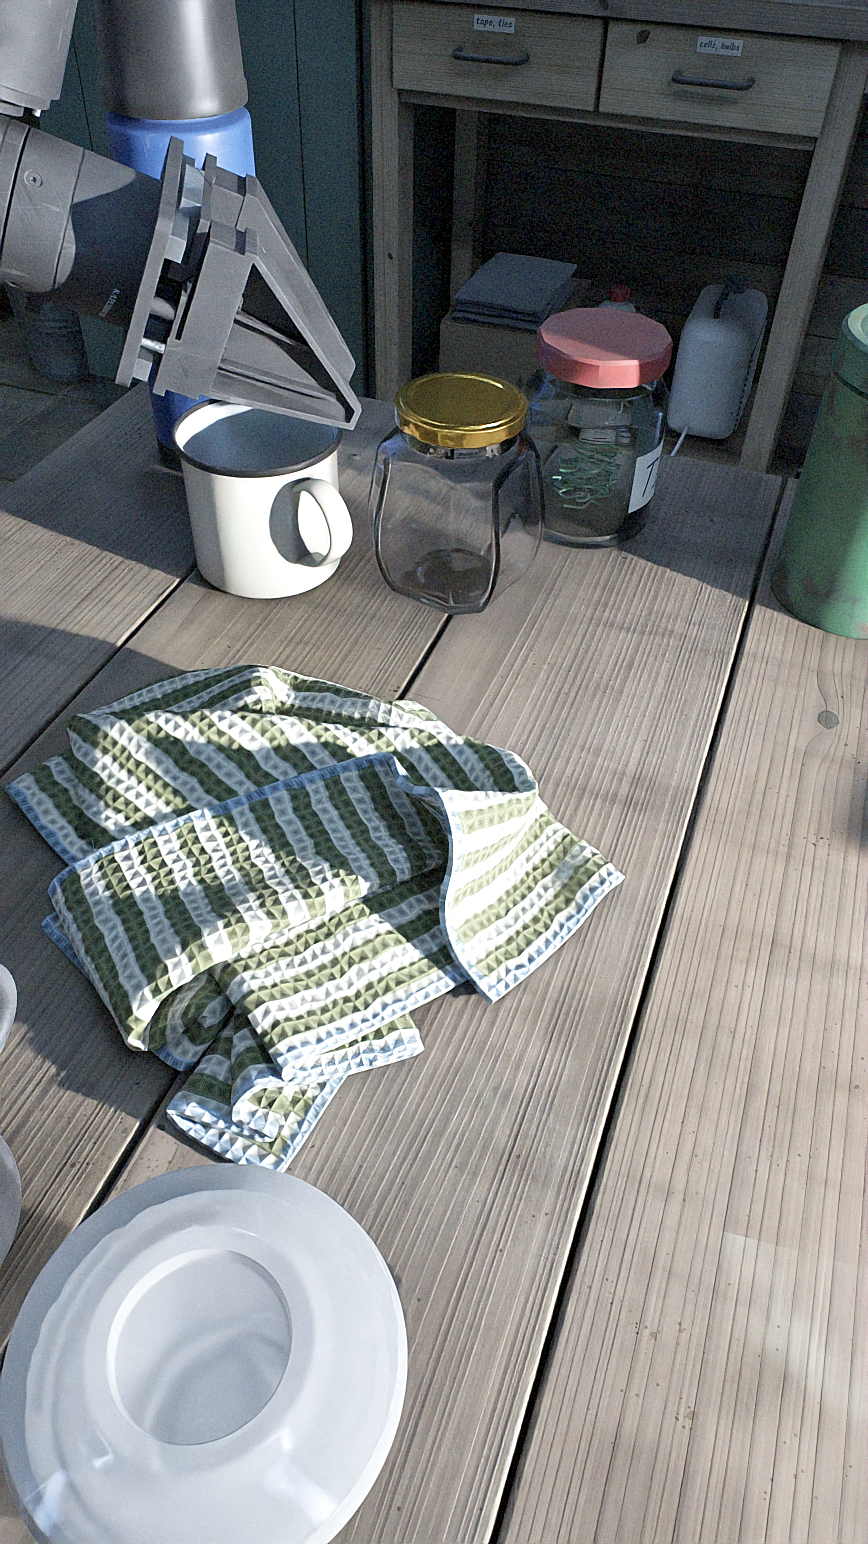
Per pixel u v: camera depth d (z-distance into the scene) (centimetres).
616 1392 32.1
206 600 59.7
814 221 159.3
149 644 56.9
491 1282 34.2
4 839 47.1
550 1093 38.9
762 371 175.9
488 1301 33.8
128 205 44.4
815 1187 36.6
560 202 216.4
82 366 252.6
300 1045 37.4
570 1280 34.4
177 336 46.2
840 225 202.0
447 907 41.5
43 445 233.4
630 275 220.7
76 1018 40.8
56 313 241.5
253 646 56.9
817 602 58.0
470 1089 39.0
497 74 159.9
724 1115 38.4
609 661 56.4
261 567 58.0
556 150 210.5
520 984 42.2
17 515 65.4
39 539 63.6
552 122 207.6
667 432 208.7
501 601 60.0
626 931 44.1
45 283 45.4
